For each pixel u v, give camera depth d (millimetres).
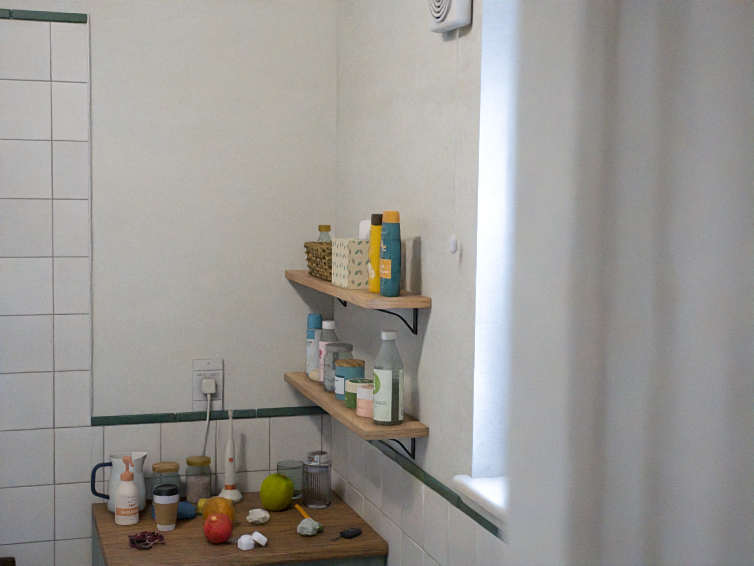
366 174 3031
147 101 3135
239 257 3247
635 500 352
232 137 3213
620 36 358
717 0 331
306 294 3315
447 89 2472
